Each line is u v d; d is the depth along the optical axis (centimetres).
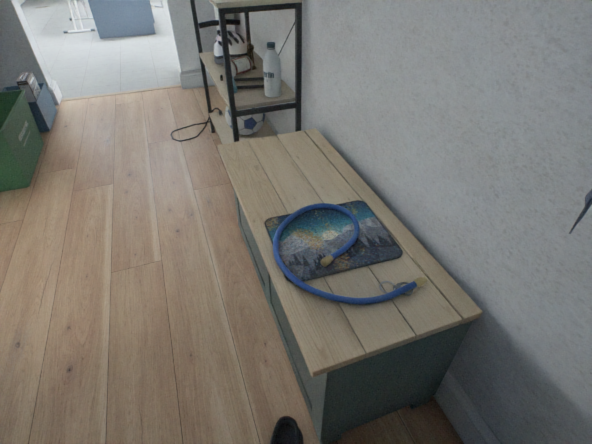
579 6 51.7
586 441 66.3
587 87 53.0
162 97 289.8
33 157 209.0
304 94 159.5
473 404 95.0
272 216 103.9
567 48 54.4
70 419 105.7
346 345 72.8
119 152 223.4
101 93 296.7
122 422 104.9
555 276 64.6
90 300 138.0
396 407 99.9
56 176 203.3
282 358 119.5
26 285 143.8
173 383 113.4
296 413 106.4
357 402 87.8
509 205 70.4
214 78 177.9
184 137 238.0
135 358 119.9
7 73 258.0
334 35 121.6
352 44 112.0
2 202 185.2
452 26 73.8
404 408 107.4
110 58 368.0
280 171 121.9
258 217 103.6
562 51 55.1
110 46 401.1
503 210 72.0
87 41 416.9
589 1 50.4
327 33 126.1
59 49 392.7
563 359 66.9
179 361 119.0
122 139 236.2
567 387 67.4
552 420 72.4
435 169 88.4
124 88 305.0
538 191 64.0
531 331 72.2
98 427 104.0
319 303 80.6
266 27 189.3
